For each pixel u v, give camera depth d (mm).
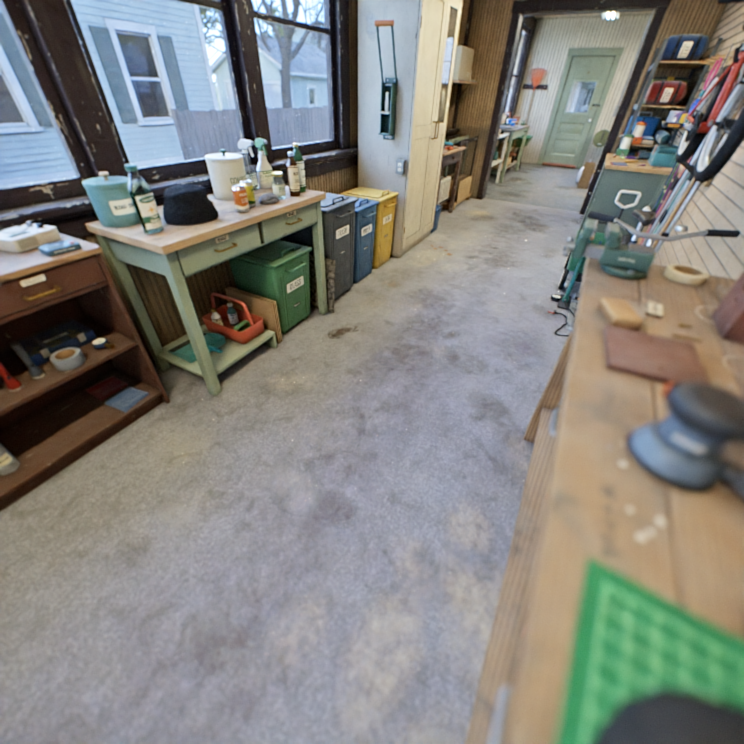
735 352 795
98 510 1395
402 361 2222
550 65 7705
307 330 2473
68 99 1434
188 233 1493
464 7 4359
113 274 1795
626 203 3345
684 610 386
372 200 2916
